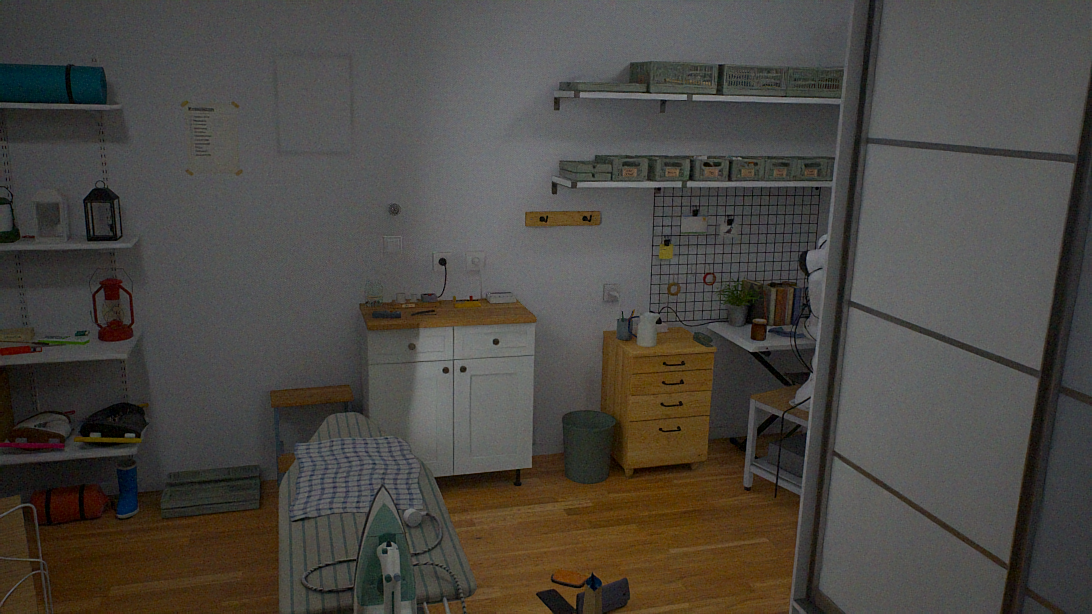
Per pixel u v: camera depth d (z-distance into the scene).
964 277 2.398
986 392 2.340
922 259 2.552
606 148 4.336
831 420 2.983
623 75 4.274
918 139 2.547
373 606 1.575
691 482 4.337
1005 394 2.278
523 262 4.353
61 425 3.707
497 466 4.132
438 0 3.950
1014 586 2.226
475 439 4.076
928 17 2.488
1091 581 2.009
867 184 2.778
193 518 3.842
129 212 3.795
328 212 4.031
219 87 3.780
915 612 2.649
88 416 3.910
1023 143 2.189
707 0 4.305
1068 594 2.071
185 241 3.886
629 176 4.097
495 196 4.235
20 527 2.471
